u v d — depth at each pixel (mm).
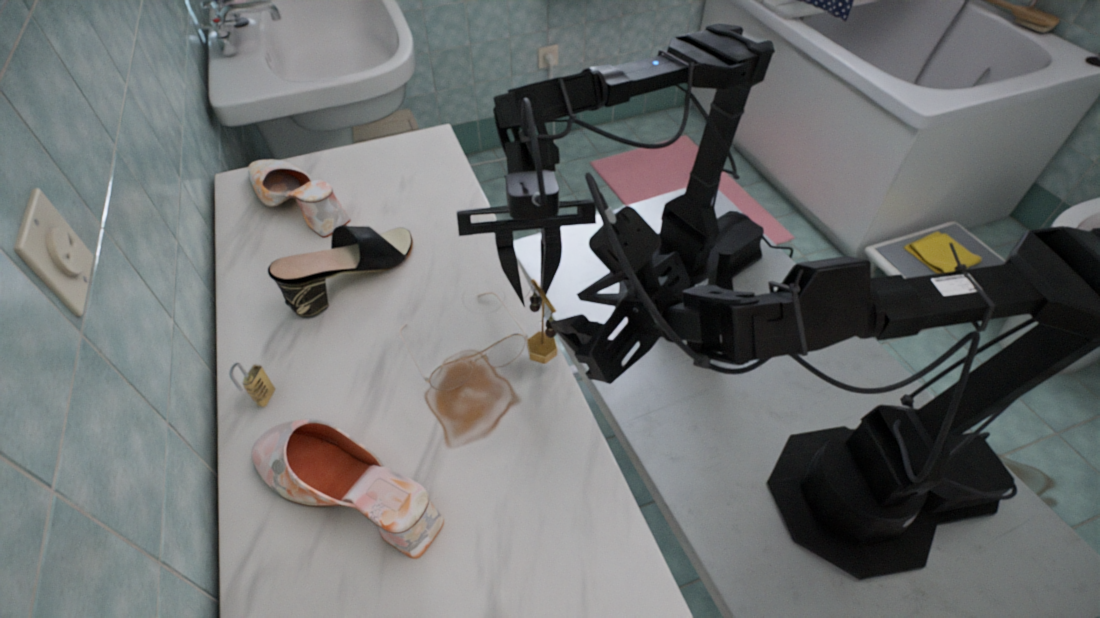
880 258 1853
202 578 599
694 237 966
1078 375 1684
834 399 922
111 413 518
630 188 2286
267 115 1218
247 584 610
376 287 880
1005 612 721
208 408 747
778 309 469
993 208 2044
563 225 647
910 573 753
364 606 593
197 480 654
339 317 844
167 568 539
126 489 507
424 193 1023
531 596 595
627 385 950
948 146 1696
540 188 493
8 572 354
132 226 676
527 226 640
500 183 2336
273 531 646
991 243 2041
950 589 740
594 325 561
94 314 538
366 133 2053
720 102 832
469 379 767
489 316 837
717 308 521
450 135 1137
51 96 575
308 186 945
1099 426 1579
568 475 678
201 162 1050
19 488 383
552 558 619
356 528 645
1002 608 724
